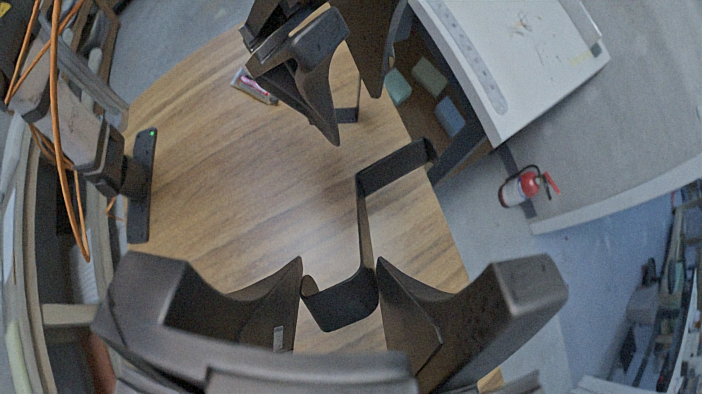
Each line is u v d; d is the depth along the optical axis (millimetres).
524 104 369
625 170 546
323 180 374
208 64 414
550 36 433
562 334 1088
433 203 376
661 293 1014
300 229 355
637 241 1277
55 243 708
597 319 1108
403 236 362
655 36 267
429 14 399
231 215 352
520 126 357
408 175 384
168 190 352
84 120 162
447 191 1252
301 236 353
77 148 157
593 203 741
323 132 181
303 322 325
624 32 389
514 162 1220
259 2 88
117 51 1388
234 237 345
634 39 358
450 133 1062
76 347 619
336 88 412
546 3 472
